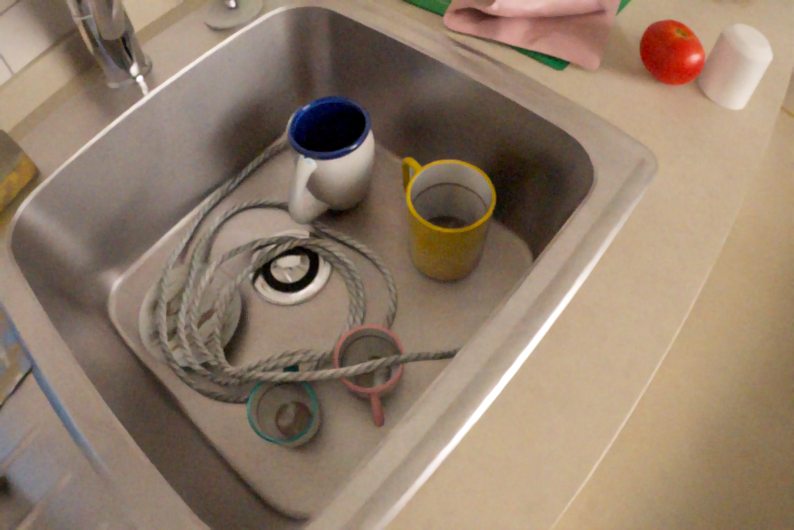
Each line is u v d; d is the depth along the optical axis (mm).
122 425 293
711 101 422
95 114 422
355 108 490
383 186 572
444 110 484
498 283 513
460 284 514
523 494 272
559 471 277
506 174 487
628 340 314
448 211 534
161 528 260
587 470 277
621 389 299
